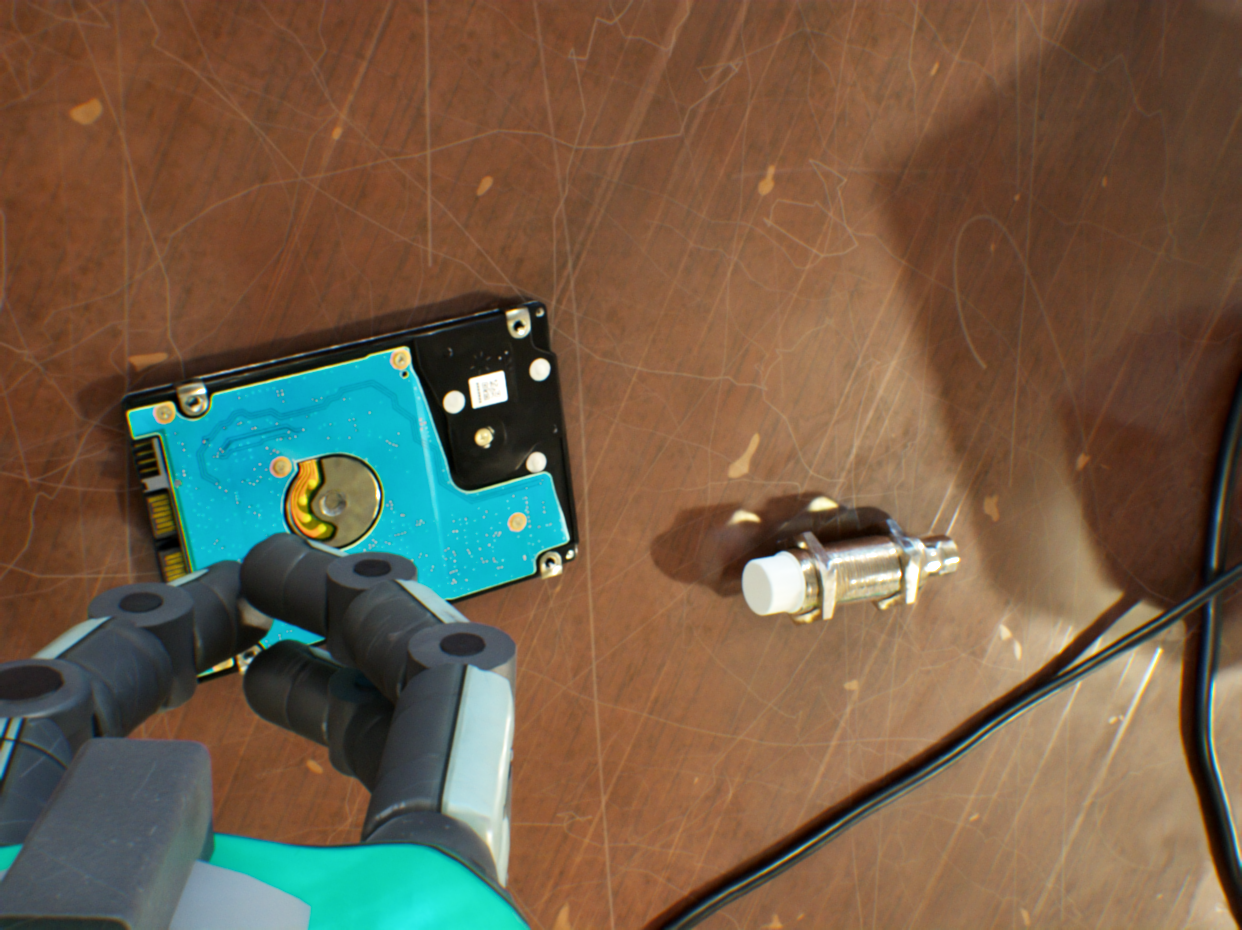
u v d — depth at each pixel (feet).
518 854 1.266
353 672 0.874
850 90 1.211
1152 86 1.374
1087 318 1.418
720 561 1.283
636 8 1.098
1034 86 1.305
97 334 0.976
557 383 1.131
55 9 0.909
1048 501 1.462
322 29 0.991
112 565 1.024
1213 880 1.789
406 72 1.027
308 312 1.041
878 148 1.242
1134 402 1.483
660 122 1.135
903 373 1.324
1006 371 1.385
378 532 1.093
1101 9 1.318
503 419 1.117
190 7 0.947
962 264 1.322
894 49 1.221
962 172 1.293
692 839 1.358
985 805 1.545
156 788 0.495
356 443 1.065
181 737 1.085
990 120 1.292
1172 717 1.659
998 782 1.545
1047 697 1.518
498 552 1.148
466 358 1.087
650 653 1.274
